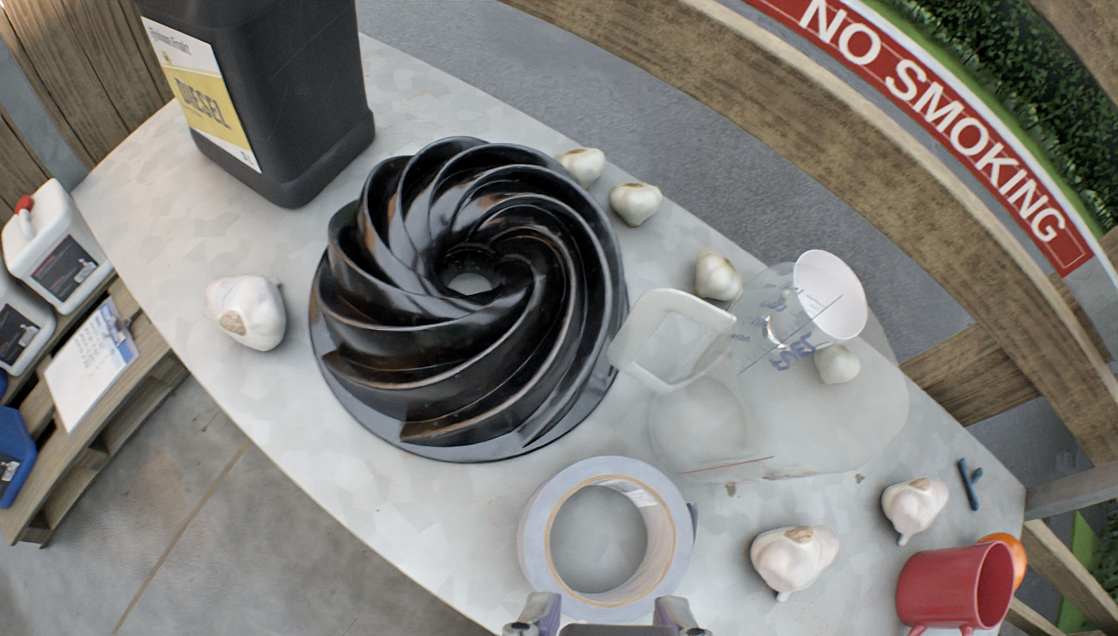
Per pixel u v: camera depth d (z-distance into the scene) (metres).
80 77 0.779
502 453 0.318
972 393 0.469
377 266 0.280
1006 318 0.338
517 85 1.605
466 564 0.286
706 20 0.348
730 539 0.319
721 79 0.384
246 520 0.862
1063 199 0.184
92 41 0.750
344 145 0.387
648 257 0.420
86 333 0.812
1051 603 0.972
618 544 0.307
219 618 0.739
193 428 0.922
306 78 0.299
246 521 0.861
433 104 0.464
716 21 0.343
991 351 0.416
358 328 0.261
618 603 0.249
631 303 0.396
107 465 0.810
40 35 0.579
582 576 0.294
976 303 0.357
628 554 0.305
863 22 0.207
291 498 0.910
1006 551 0.242
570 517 0.312
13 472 0.565
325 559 0.867
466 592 0.277
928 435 0.388
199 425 0.929
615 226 0.429
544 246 0.317
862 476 0.357
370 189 0.300
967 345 0.470
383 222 0.296
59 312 0.814
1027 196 0.198
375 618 0.830
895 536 0.333
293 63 0.277
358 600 0.841
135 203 0.355
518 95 1.580
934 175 0.313
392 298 0.266
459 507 0.303
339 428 0.311
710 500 0.331
